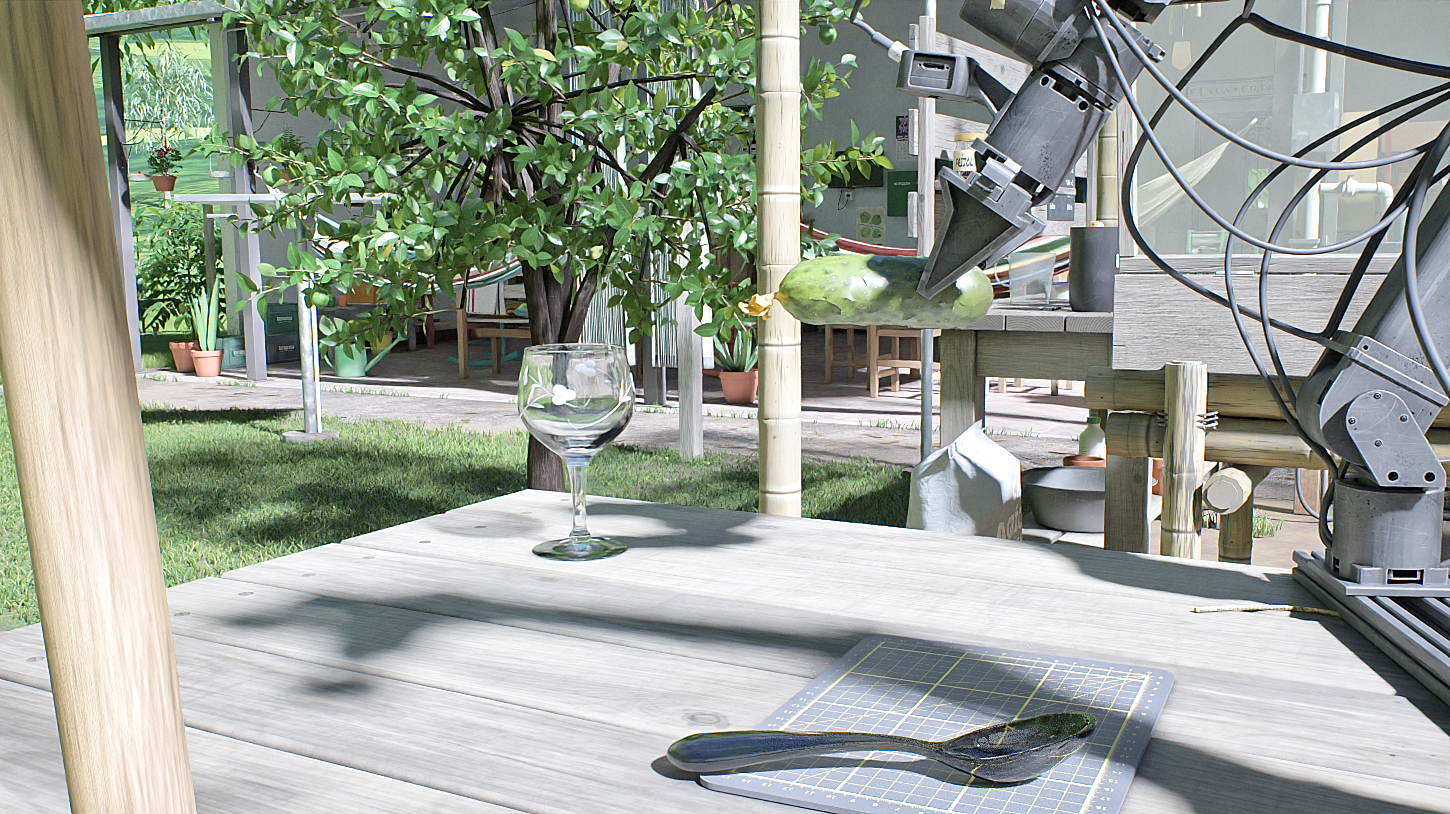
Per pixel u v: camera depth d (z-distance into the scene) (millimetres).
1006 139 826
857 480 5488
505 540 1071
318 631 826
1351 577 818
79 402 279
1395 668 733
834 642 790
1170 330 2316
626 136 4936
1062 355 3114
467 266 3743
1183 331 2305
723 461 5937
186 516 4922
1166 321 2317
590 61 3638
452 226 3588
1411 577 807
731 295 4266
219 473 5840
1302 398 843
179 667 759
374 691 714
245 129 9495
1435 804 559
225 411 7999
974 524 2675
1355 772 600
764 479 2704
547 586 926
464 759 619
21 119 266
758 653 771
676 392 8716
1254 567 956
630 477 5620
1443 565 812
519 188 3669
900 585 918
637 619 843
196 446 6504
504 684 723
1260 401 2290
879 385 8989
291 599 901
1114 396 2414
